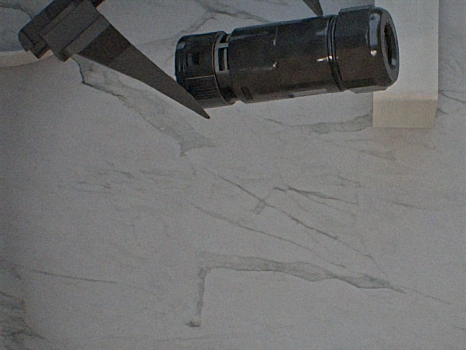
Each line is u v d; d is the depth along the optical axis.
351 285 0.895
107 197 0.908
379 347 0.886
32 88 0.924
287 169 0.911
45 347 0.887
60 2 0.694
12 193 0.909
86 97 0.923
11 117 0.920
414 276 0.895
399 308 0.891
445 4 0.935
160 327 0.890
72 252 0.901
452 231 0.902
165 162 0.913
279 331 0.889
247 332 0.889
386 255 0.899
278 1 0.936
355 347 0.886
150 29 0.933
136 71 0.695
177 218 0.905
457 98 0.921
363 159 0.912
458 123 0.917
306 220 0.904
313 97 0.922
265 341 0.887
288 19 0.933
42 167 0.913
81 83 0.925
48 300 0.894
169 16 0.935
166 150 0.915
